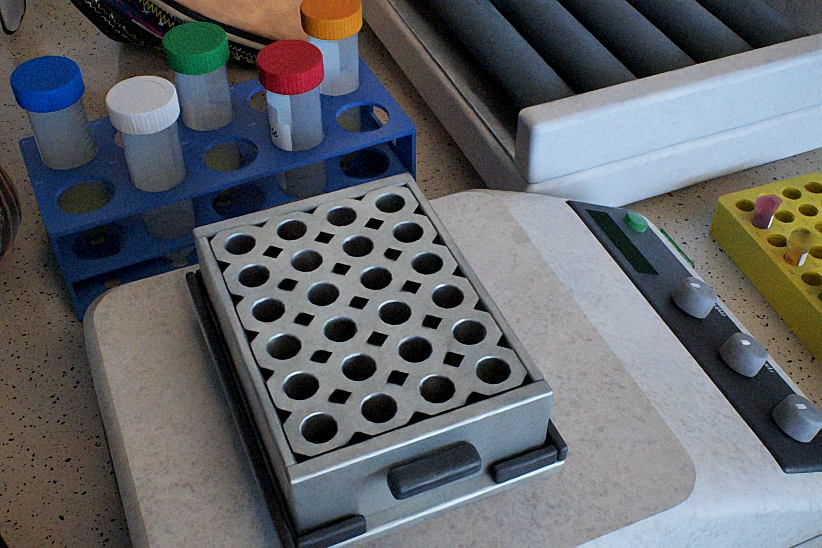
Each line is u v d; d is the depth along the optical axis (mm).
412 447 316
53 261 575
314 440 331
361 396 326
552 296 428
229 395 362
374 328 348
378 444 313
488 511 352
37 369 517
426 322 390
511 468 340
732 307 549
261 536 345
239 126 556
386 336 356
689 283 455
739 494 368
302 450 311
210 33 532
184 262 575
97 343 410
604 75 563
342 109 571
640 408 385
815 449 409
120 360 402
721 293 557
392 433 316
